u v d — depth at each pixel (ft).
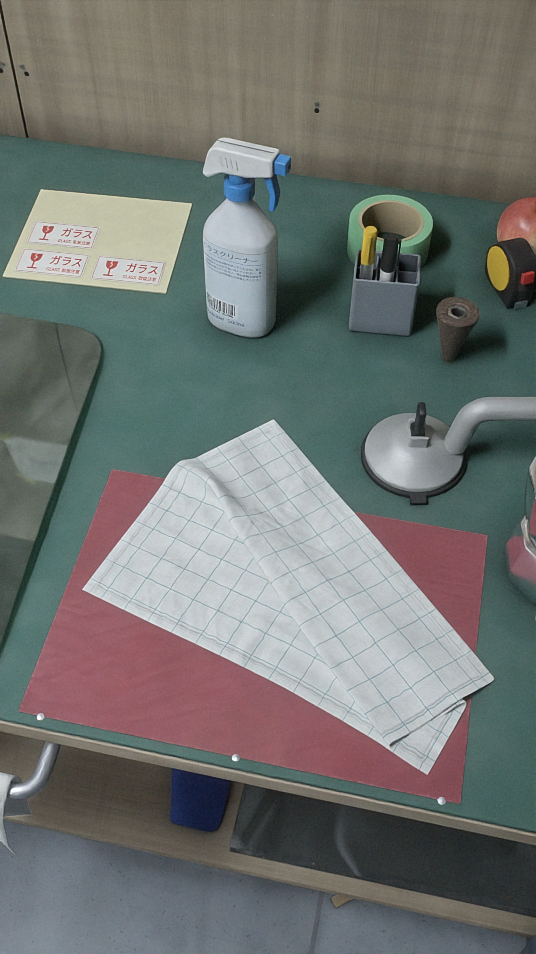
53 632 3.342
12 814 3.564
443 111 4.490
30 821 4.762
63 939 5.112
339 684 3.228
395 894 4.569
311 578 3.432
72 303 4.284
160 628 3.352
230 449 3.806
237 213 3.728
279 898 5.234
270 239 3.805
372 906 5.212
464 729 3.143
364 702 3.165
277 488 3.696
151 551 3.528
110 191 4.738
